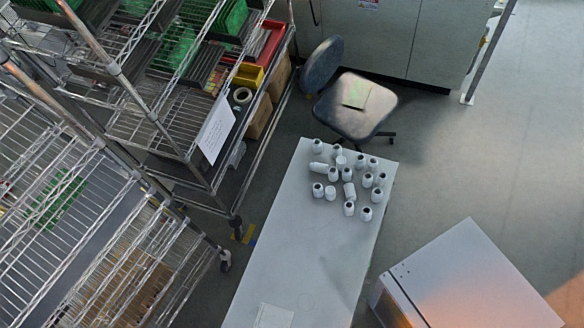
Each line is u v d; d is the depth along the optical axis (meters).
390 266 2.371
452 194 2.521
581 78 2.777
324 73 2.289
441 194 2.530
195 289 2.458
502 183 2.511
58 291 1.320
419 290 1.488
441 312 1.445
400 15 2.324
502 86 2.829
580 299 2.165
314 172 1.891
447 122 2.756
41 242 1.410
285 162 2.777
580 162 2.508
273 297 1.656
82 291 2.544
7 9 3.008
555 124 2.646
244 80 2.216
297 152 1.952
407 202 2.535
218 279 2.467
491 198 2.477
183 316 2.393
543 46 2.938
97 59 1.498
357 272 1.658
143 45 1.500
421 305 1.464
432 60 2.543
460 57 2.437
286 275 1.690
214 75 2.333
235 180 2.440
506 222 2.400
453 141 2.685
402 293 1.491
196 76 1.837
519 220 2.395
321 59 2.165
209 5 1.886
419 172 2.616
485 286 1.465
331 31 2.644
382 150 2.723
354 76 2.451
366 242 1.710
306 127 2.884
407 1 2.222
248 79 2.195
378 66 2.777
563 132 2.613
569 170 2.494
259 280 1.695
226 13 1.823
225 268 2.396
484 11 2.102
